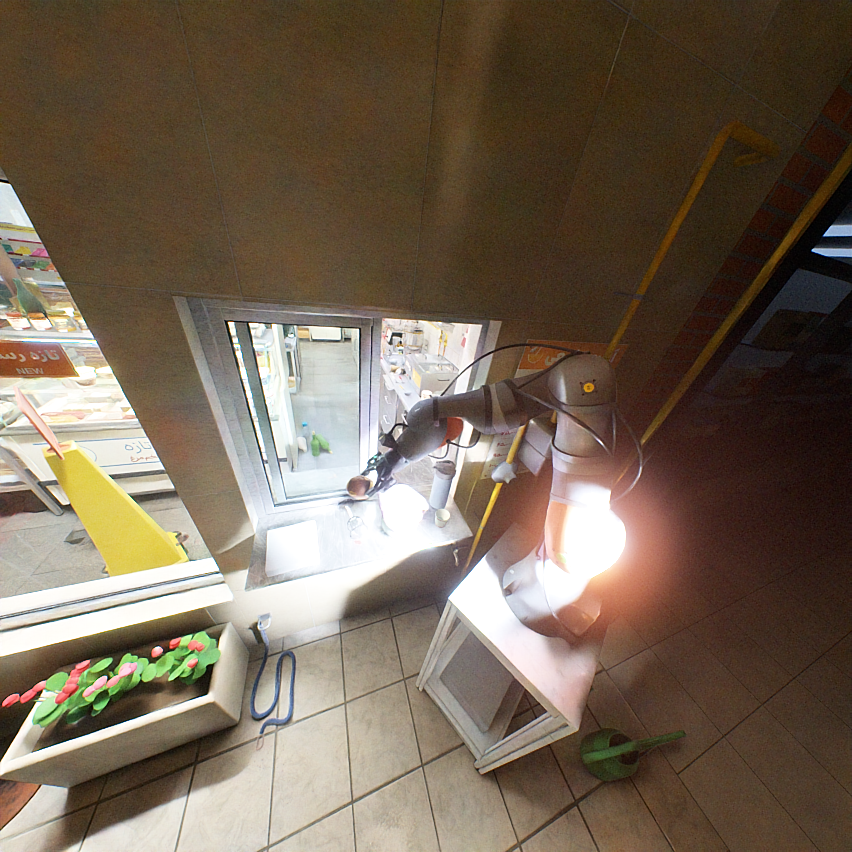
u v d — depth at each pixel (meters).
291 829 1.024
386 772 1.165
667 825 1.141
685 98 0.656
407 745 1.238
